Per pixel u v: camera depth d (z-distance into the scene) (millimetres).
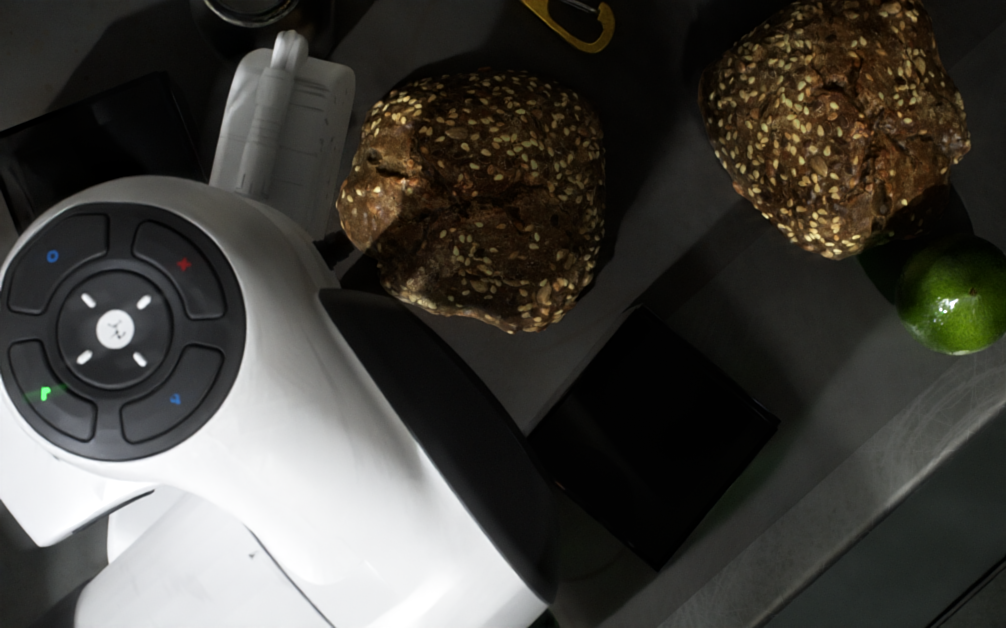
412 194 1078
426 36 1115
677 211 1118
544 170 1078
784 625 1929
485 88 1088
